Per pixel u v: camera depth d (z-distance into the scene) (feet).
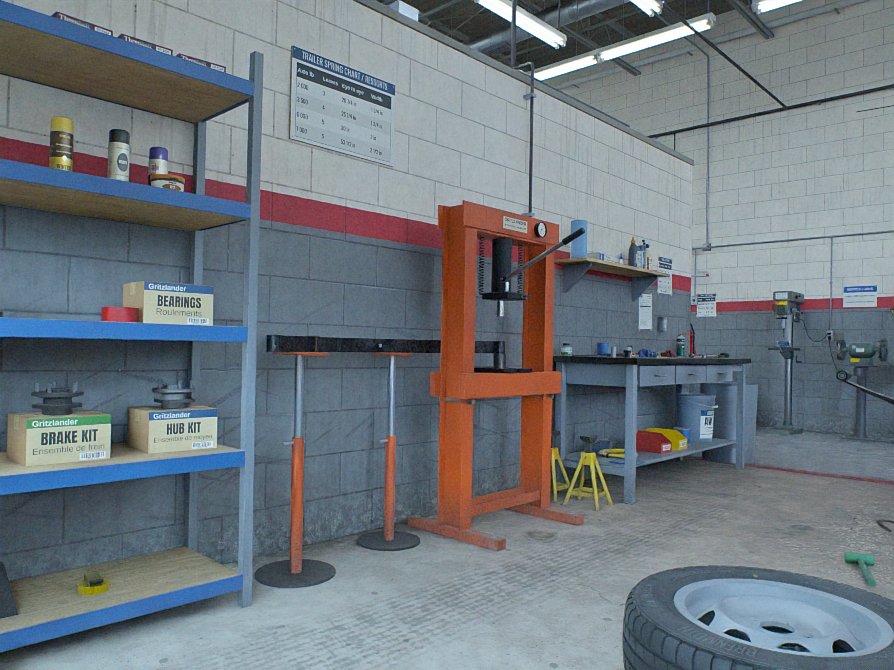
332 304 10.522
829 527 11.775
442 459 10.948
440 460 10.915
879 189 25.062
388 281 11.355
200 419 7.716
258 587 8.384
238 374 9.369
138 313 7.222
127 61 6.851
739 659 3.924
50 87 7.629
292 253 9.988
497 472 13.476
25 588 7.078
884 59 25.005
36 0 7.511
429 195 12.040
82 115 7.879
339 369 10.629
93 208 7.338
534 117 14.284
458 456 10.776
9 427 6.816
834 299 26.049
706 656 3.986
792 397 27.029
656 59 30.814
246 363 7.744
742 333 28.442
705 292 29.574
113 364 8.161
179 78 7.281
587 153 15.791
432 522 11.055
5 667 6.152
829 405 26.094
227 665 6.321
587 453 13.189
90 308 7.966
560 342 15.038
